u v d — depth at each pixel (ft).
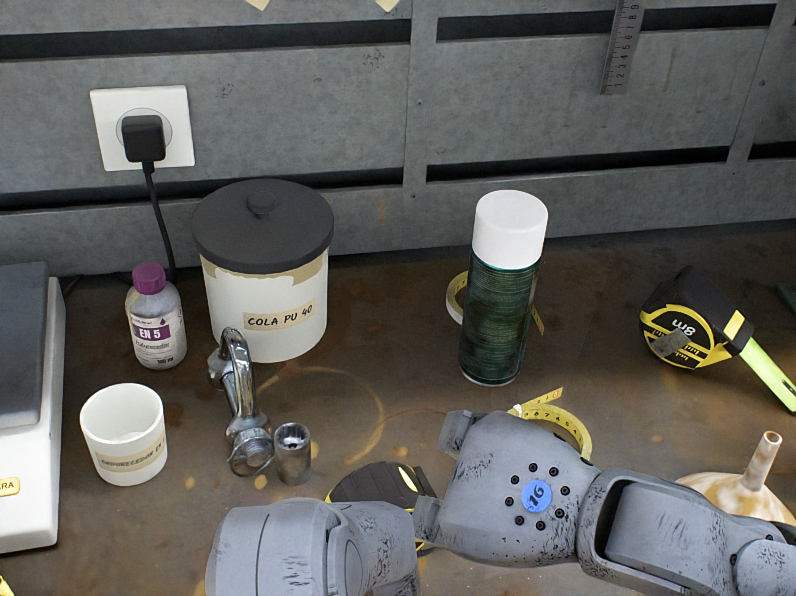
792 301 3.273
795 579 1.625
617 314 3.232
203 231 2.780
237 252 2.714
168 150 2.932
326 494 2.621
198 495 2.600
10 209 3.478
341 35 3.285
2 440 2.492
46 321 2.839
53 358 2.737
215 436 2.758
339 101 2.962
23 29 2.633
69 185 2.986
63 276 3.246
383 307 3.206
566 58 3.007
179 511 2.559
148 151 2.830
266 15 2.734
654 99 3.173
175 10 2.676
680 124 3.261
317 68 2.874
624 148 3.286
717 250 3.524
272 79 2.871
